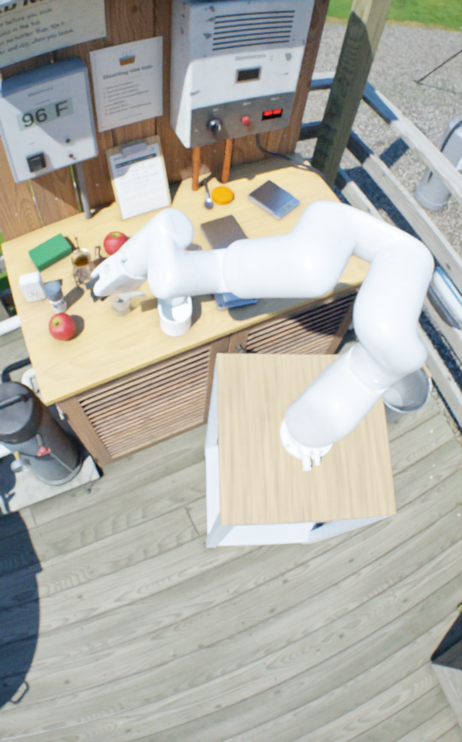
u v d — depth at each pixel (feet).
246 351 4.490
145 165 4.182
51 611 5.360
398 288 1.864
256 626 5.522
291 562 5.916
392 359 1.906
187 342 3.963
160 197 4.458
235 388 3.784
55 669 5.011
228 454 3.561
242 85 3.424
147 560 5.792
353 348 2.423
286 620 5.577
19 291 4.051
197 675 5.179
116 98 3.468
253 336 4.516
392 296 1.849
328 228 1.946
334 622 5.588
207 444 5.867
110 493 6.120
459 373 7.281
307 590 5.764
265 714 4.980
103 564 5.712
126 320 4.006
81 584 5.574
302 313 4.700
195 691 5.077
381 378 2.242
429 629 5.562
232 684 5.154
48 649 5.124
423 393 6.414
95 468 6.116
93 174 4.122
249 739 4.798
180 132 3.782
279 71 3.420
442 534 6.163
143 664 5.185
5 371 6.698
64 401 3.894
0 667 4.901
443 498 6.393
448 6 15.471
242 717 4.946
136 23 2.891
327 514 3.419
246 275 2.125
